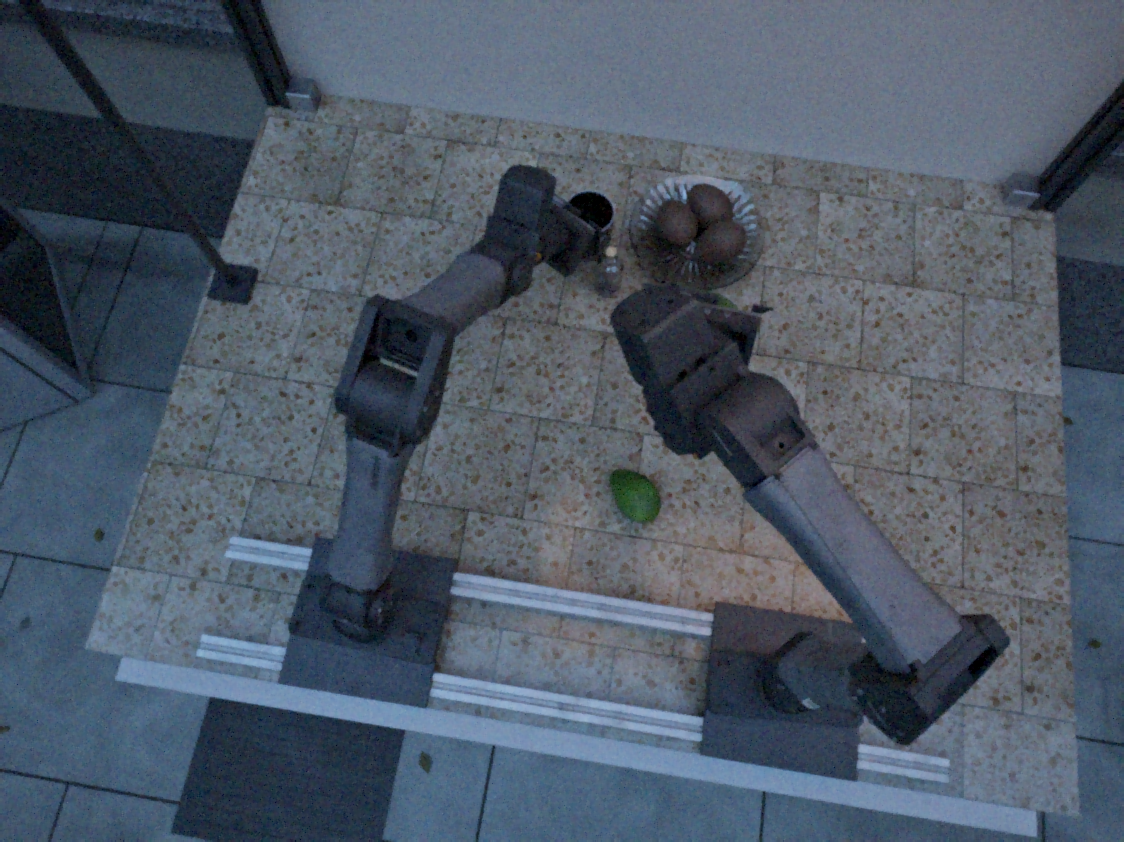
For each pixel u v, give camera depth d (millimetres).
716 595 1108
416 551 1125
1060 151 1235
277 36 1268
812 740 1014
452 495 1151
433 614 1062
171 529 1134
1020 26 1048
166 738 1856
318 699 1065
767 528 1138
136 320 2194
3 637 1926
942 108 1193
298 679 1035
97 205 2227
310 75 1337
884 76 1156
